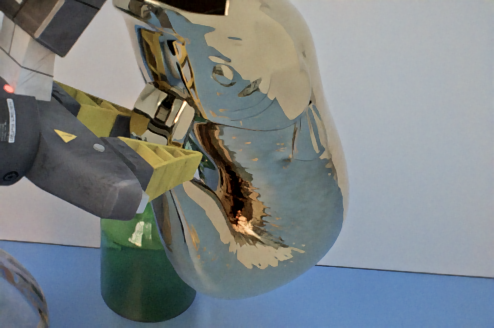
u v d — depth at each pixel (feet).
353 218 3.079
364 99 2.807
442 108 2.820
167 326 2.896
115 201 1.411
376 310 3.038
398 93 2.792
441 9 2.625
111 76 2.778
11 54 1.426
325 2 2.621
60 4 1.362
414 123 2.854
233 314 2.966
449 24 2.652
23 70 1.412
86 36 2.700
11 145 1.407
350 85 2.780
